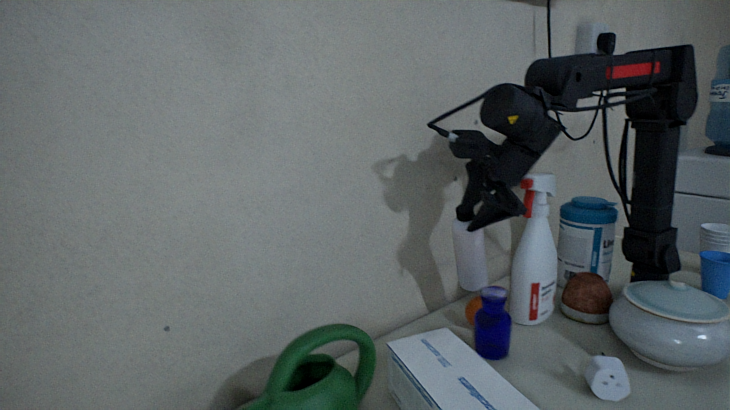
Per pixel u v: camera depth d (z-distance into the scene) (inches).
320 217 24.39
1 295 15.91
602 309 29.35
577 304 29.87
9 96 15.06
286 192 22.72
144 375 19.74
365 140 25.45
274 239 22.77
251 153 21.10
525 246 29.07
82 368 18.06
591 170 45.37
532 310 29.28
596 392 22.32
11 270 15.97
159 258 19.23
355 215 26.00
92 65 16.41
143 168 18.17
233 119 20.23
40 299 16.70
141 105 17.70
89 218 17.25
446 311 32.21
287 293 23.90
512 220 37.29
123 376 19.16
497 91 22.21
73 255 17.13
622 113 47.75
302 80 22.14
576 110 22.17
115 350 18.76
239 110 20.33
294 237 23.53
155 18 17.46
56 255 16.77
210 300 21.11
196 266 20.37
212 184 20.15
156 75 17.85
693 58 25.56
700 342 22.56
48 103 15.78
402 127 27.15
